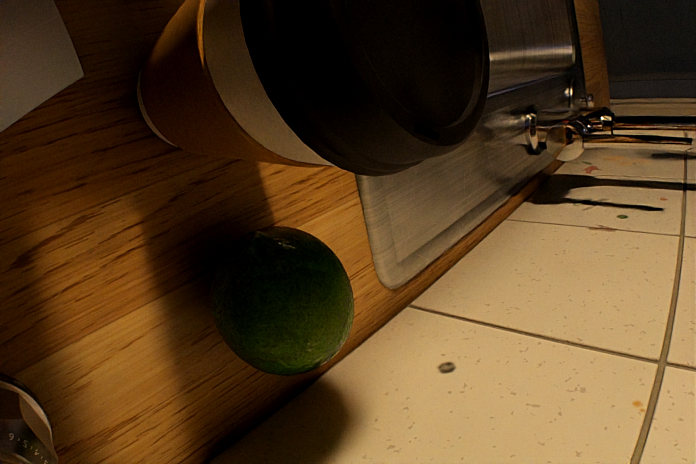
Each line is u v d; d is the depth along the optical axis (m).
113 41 0.126
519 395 0.166
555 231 0.307
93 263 0.132
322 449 0.164
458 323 0.229
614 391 0.149
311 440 0.170
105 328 0.137
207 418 0.170
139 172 0.141
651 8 1.312
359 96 0.062
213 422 0.172
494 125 0.326
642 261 0.234
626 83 1.453
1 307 0.110
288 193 0.190
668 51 1.342
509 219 0.353
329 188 0.207
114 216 0.136
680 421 0.122
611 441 0.128
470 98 0.089
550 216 0.336
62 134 0.120
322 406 0.190
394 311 0.256
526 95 0.374
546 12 0.509
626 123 0.317
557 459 0.129
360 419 0.177
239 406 0.181
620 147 0.284
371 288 0.238
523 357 0.188
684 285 0.197
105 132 0.130
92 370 0.134
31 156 0.113
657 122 0.296
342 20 0.057
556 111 0.361
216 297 0.139
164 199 0.149
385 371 0.205
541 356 0.184
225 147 0.104
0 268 0.110
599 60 0.643
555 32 0.514
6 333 0.112
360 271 0.229
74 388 0.129
